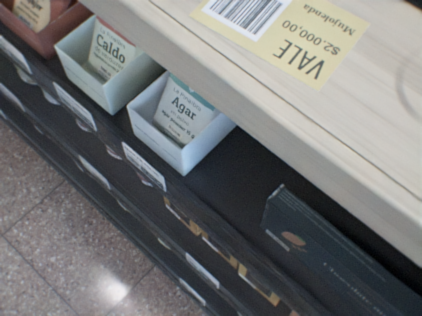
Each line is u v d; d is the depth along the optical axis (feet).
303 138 0.855
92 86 1.891
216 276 2.413
